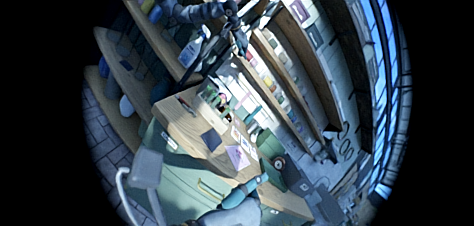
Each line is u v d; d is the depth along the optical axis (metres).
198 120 0.380
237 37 0.423
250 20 0.763
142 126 0.592
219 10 0.316
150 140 0.272
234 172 0.341
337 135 1.098
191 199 0.340
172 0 0.265
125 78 0.446
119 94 0.563
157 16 0.492
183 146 0.266
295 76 0.817
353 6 0.581
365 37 0.638
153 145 0.277
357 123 1.190
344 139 1.198
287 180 0.657
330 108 0.847
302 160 1.106
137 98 0.479
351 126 1.170
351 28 0.643
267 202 0.364
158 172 0.056
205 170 0.315
